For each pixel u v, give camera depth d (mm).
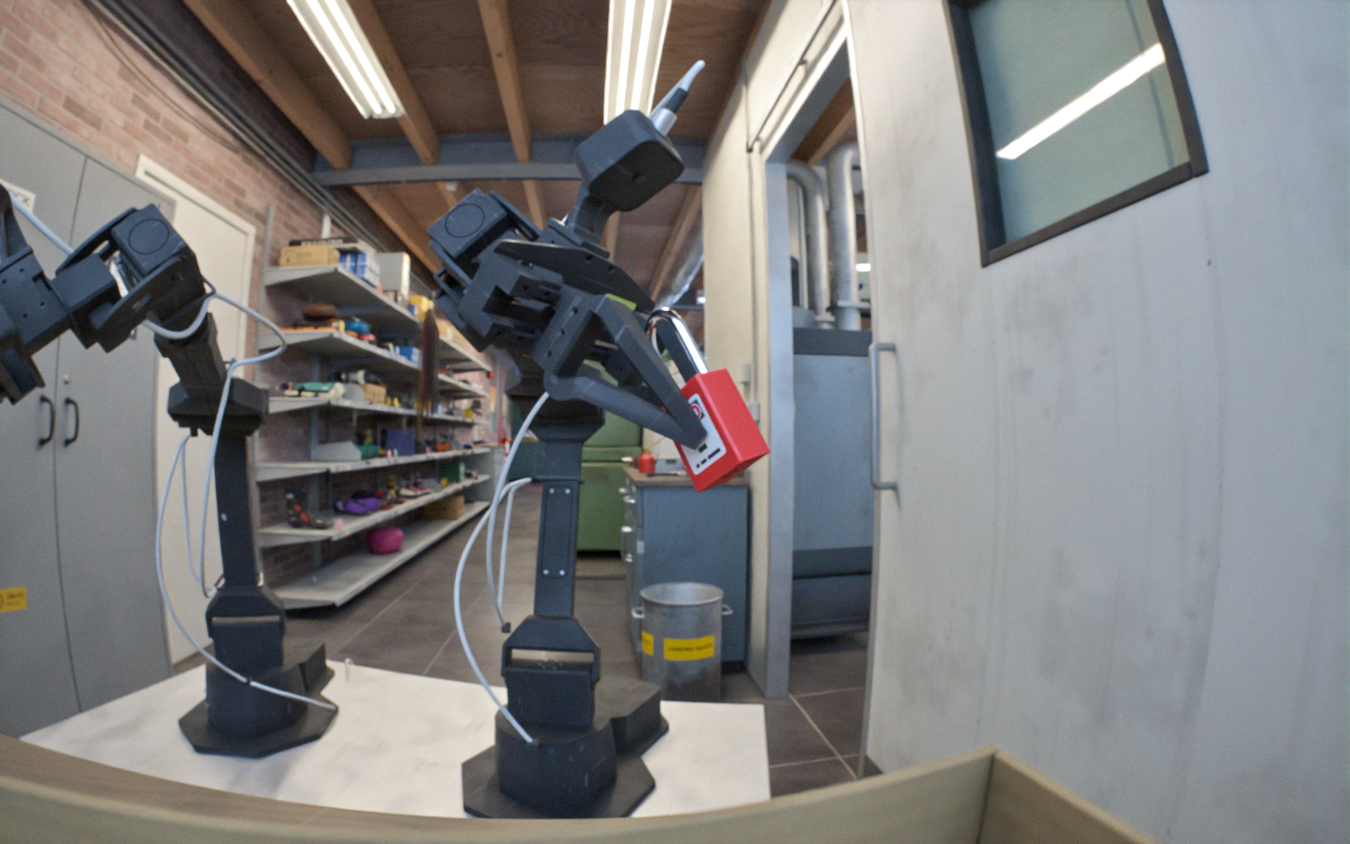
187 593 2213
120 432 1387
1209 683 431
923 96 981
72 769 250
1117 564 582
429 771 587
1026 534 756
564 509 655
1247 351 415
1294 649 344
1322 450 336
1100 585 607
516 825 292
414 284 5910
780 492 2209
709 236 3389
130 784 256
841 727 1901
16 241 228
